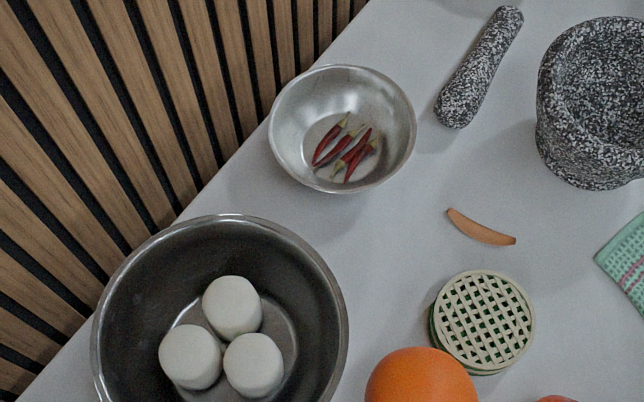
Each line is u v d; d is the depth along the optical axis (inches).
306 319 28.12
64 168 27.73
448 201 30.77
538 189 30.99
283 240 26.88
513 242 29.52
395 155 30.86
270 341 25.76
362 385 27.85
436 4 34.65
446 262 29.74
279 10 34.17
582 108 30.89
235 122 38.44
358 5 42.36
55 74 24.15
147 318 27.92
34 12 21.11
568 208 30.65
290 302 28.59
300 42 38.43
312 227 30.32
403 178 31.18
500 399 27.66
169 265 27.95
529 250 29.94
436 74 33.17
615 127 30.72
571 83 30.30
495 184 31.07
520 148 31.73
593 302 29.10
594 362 28.19
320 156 31.51
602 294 29.23
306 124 31.98
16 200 25.52
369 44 33.79
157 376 27.59
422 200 30.79
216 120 35.30
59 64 23.88
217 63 32.07
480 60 31.62
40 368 35.92
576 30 28.51
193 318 28.78
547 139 28.86
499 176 31.22
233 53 32.78
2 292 29.08
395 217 30.49
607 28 28.77
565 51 28.33
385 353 28.32
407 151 29.52
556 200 30.79
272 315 28.83
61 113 24.82
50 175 26.36
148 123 30.06
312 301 27.81
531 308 27.72
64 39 22.79
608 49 29.64
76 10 23.22
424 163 31.45
